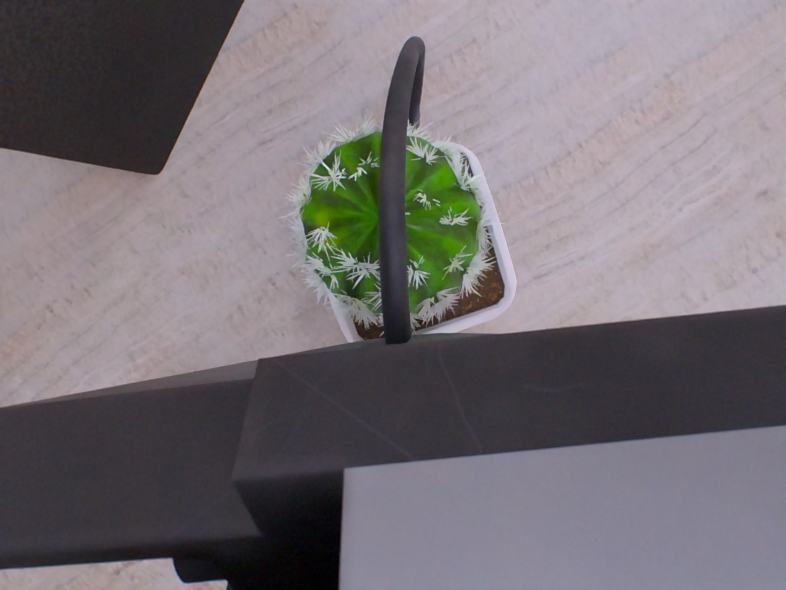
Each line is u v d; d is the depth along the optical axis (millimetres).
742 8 271
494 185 287
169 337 307
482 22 277
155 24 226
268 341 304
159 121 266
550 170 285
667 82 277
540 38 277
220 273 300
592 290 292
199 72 277
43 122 198
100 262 303
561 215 288
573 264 291
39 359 312
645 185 284
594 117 281
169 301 304
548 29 276
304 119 288
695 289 290
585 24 275
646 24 274
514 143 284
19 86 180
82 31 192
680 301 291
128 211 298
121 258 302
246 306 302
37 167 298
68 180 298
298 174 291
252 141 290
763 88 275
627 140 281
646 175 283
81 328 308
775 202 282
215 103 289
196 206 296
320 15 280
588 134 282
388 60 282
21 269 305
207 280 301
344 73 284
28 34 172
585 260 290
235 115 289
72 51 193
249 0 281
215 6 259
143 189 296
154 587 327
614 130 281
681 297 291
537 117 282
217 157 292
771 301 289
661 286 290
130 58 223
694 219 285
